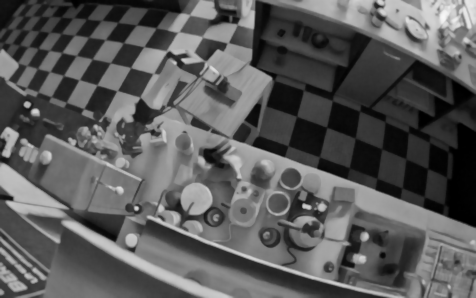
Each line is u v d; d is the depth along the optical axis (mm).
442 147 1994
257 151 1085
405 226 959
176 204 972
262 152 1083
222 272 538
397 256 1066
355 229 1090
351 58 1644
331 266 904
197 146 1100
